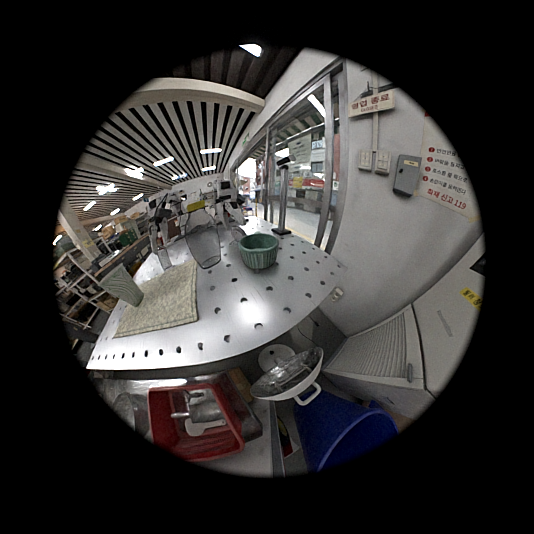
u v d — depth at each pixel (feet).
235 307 0.434
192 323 0.302
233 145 3.272
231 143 2.837
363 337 0.857
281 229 1.184
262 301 0.476
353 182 0.753
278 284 0.570
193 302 0.393
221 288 0.521
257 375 1.040
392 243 0.538
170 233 6.246
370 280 1.063
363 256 1.160
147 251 5.340
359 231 1.107
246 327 0.355
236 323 0.365
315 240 2.278
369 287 1.087
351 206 1.053
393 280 0.569
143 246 1.942
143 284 0.326
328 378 0.670
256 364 1.317
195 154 2.504
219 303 0.439
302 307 0.444
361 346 0.686
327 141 0.531
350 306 1.563
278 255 0.811
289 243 0.994
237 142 2.892
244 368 1.175
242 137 2.224
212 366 0.998
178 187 6.762
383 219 0.581
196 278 0.558
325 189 1.404
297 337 1.970
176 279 0.498
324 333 1.925
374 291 0.968
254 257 0.585
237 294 0.500
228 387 0.330
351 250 1.389
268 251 0.573
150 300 0.263
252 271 0.653
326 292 0.509
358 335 1.077
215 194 1.047
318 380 0.733
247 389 0.561
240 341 0.294
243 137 2.167
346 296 1.673
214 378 0.390
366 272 1.142
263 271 0.656
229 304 0.444
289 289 0.541
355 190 0.813
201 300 0.430
